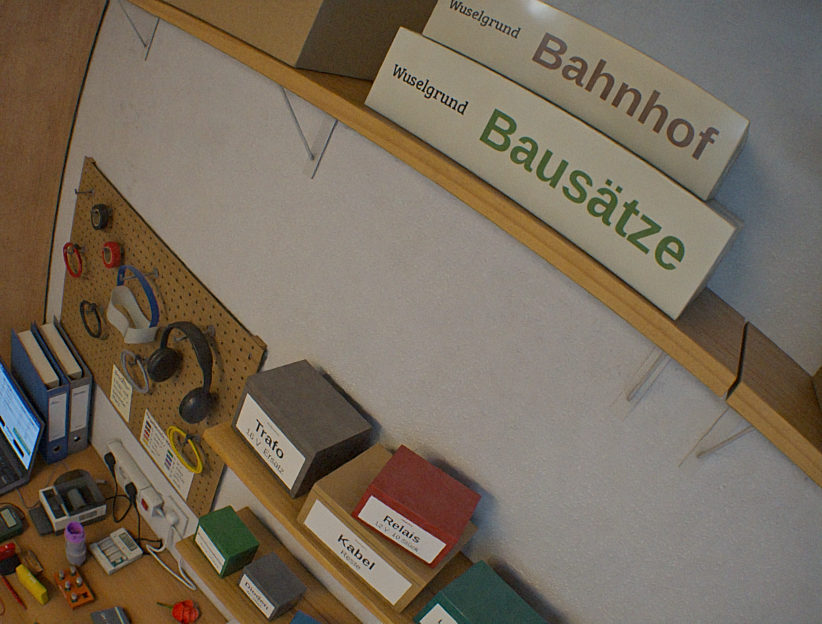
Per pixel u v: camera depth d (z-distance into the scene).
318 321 0.962
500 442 0.814
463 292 0.801
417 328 0.855
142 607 1.301
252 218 1.005
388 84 0.544
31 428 1.371
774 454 0.593
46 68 1.167
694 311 0.489
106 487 1.551
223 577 1.018
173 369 1.157
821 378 0.500
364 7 0.603
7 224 1.356
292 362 1.017
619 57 0.422
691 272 0.414
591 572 0.767
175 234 1.149
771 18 0.490
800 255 0.540
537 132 0.468
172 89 1.080
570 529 0.775
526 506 0.809
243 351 1.057
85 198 1.335
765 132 0.534
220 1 0.639
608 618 0.762
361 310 0.907
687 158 0.413
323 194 0.904
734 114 0.382
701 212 0.400
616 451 0.717
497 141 0.491
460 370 0.828
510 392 0.790
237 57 0.625
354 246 0.890
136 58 1.144
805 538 0.575
